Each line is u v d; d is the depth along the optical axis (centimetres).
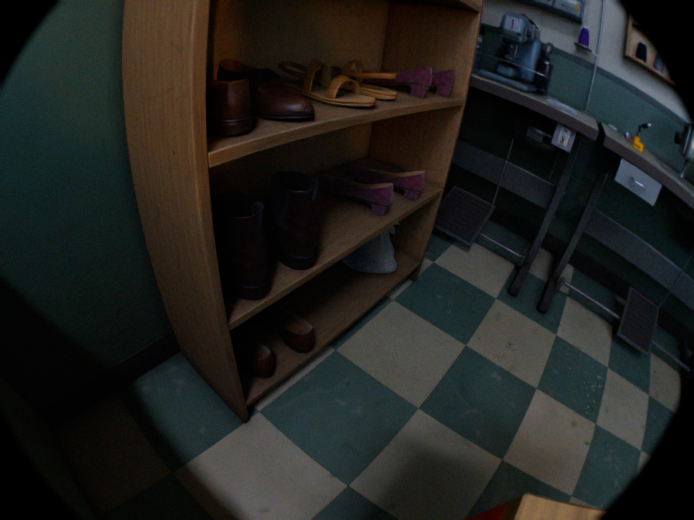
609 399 86.1
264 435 77.2
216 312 52.2
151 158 46.5
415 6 81.7
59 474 38.4
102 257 61.0
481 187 172.7
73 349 61.2
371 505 64.1
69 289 56.1
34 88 32.8
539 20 108.8
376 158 117.9
